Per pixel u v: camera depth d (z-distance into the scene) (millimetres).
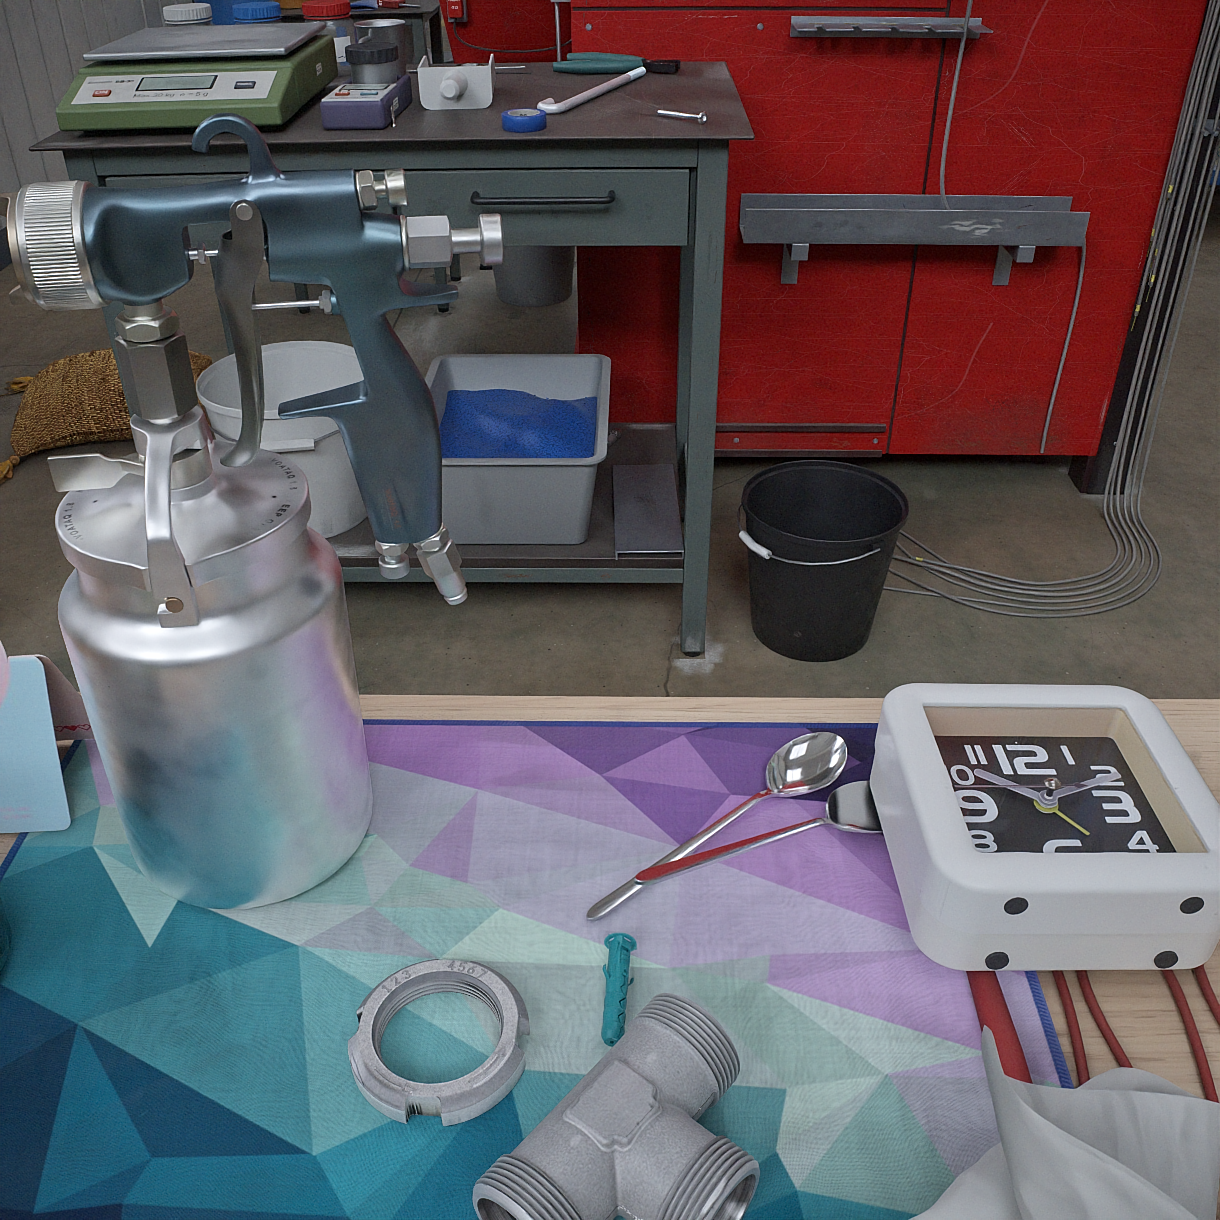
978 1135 350
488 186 1490
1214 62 1844
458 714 523
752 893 432
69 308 325
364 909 427
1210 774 484
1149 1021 385
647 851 450
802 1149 348
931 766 412
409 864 446
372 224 332
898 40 1892
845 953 409
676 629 2003
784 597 1851
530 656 1944
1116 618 2017
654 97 1619
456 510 1809
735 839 455
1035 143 1982
